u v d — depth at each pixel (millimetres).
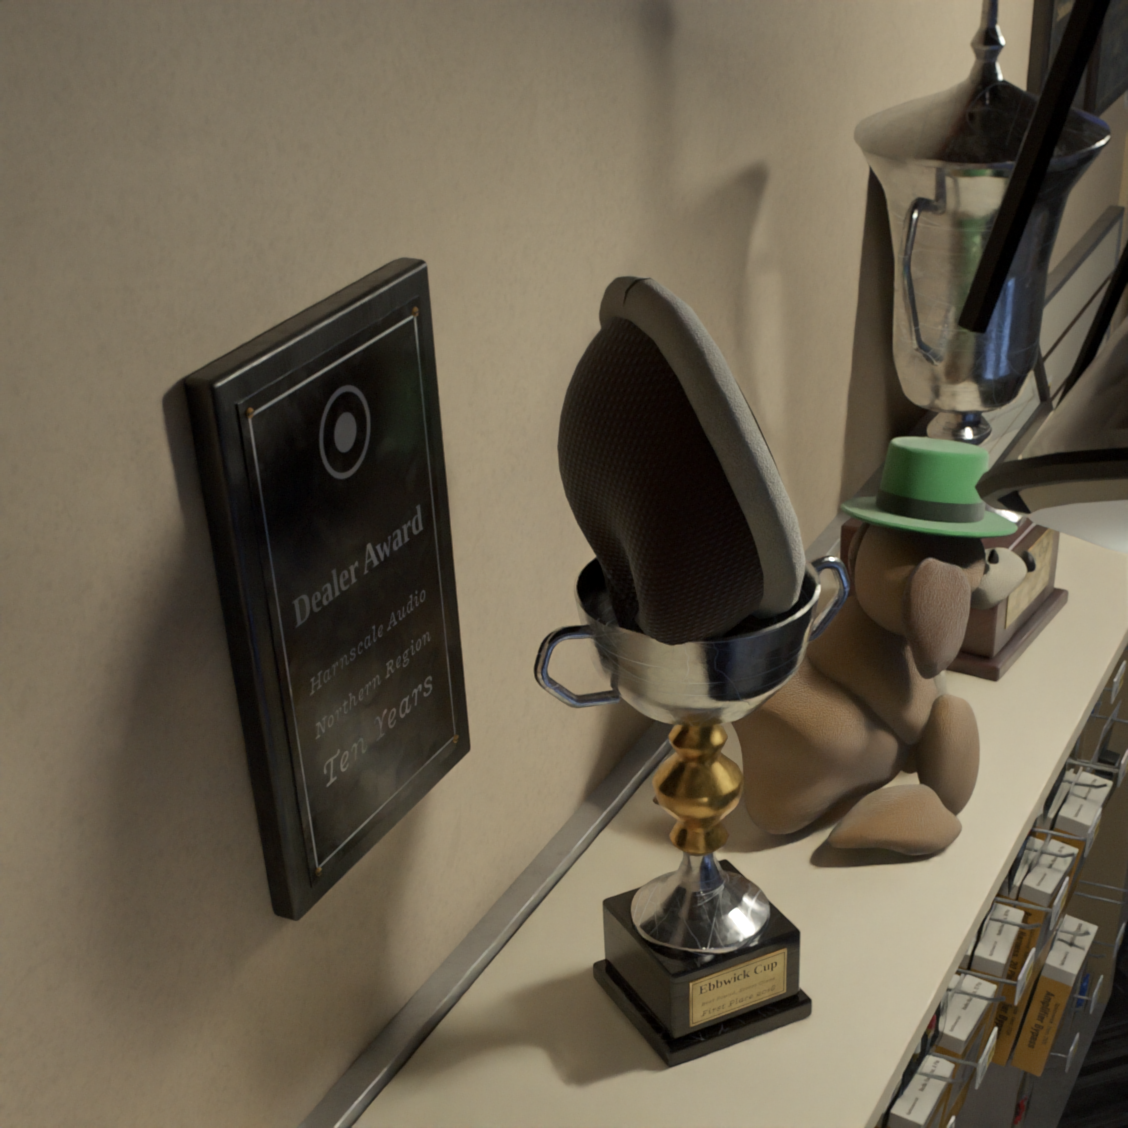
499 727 1220
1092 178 2438
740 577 943
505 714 1224
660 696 1004
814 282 1575
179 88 806
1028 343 1423
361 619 999
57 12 732
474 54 1014
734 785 1086
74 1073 890
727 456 899
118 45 766
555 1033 1169
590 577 1055
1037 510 373
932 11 1700
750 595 959
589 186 1169
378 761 1049
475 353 1086
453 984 1198
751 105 1372
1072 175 1332
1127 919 4549
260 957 1018
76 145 757
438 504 1046
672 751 1442
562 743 1316
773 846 1330
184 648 896
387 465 989
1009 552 1285
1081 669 1523
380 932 1135
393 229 980
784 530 917
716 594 946
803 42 1436
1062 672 1520
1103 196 2522
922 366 1433
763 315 1485
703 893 1128
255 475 884
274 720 947
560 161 1128
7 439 758
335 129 914
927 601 1219
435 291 1031
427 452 1023
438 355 1049
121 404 816
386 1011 1164
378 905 1125
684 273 1329
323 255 928
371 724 1033
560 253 1153
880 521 1219
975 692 1499
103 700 849
